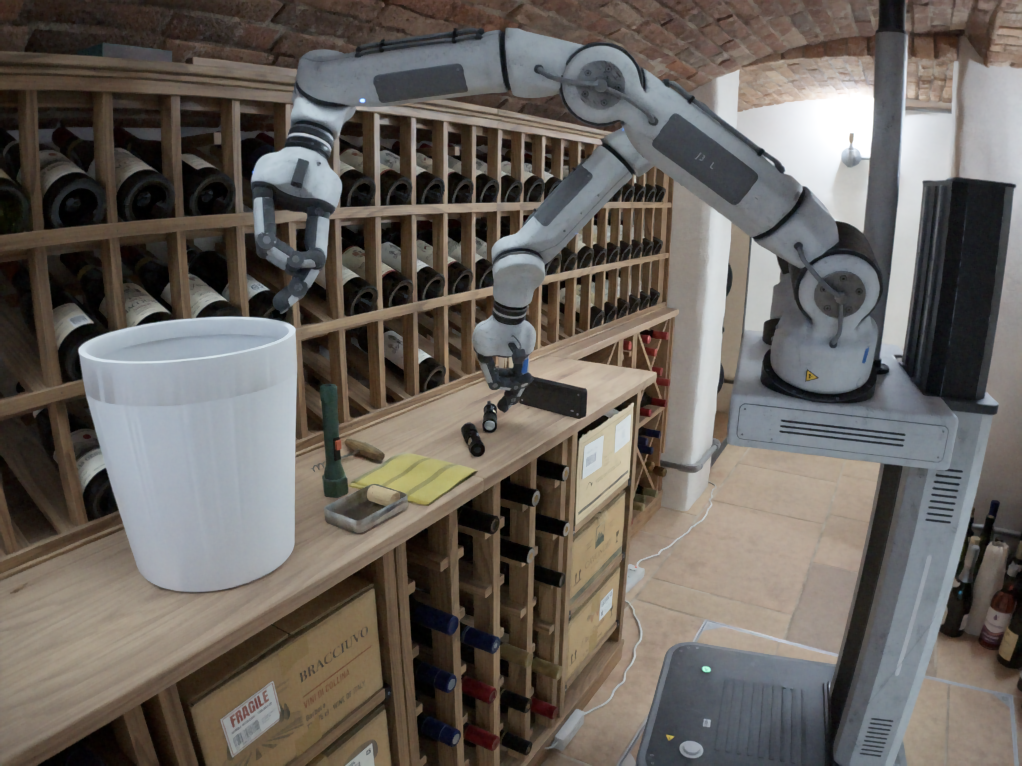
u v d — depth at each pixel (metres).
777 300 1.298
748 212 0.845
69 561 0.794
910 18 1.891
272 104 1.044
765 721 1.366
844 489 3.154
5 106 0.689
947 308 0.962
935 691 1.768
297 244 1.297
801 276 0.875
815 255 0.854
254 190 0.805
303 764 0.860
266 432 0.746
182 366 0.659
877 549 1.192
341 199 1.186
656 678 1.894
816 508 2.960
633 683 1.874
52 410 0.801
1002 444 2.225
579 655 1.708
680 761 1.266
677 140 0.811
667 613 2.208
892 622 1.089
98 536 0.852
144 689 0.602
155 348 0.852
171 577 0.742
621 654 1.974
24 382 0.786
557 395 1.411
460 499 1.051
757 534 2.733
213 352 0.893
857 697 1.164
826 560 2.522
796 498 3.062
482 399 1.508
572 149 1.920
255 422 0.728
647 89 0.796
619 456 1.697
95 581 0.757
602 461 1.606
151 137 1.159
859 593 1.294
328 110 0.842
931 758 1.522
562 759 1.597
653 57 2.010
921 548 1.043
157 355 0.856
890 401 0.944
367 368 1.489
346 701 0.931
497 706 1.333
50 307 0.768
